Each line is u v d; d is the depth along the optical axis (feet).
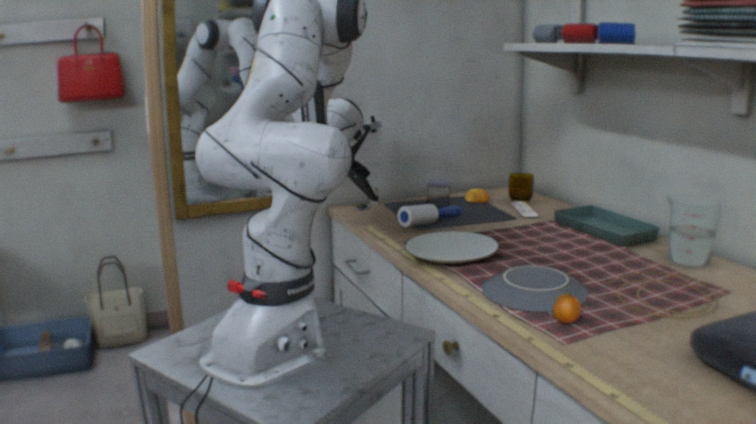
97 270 8.800
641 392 2.568
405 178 6.196
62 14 8.018
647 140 4.956
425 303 4.143
